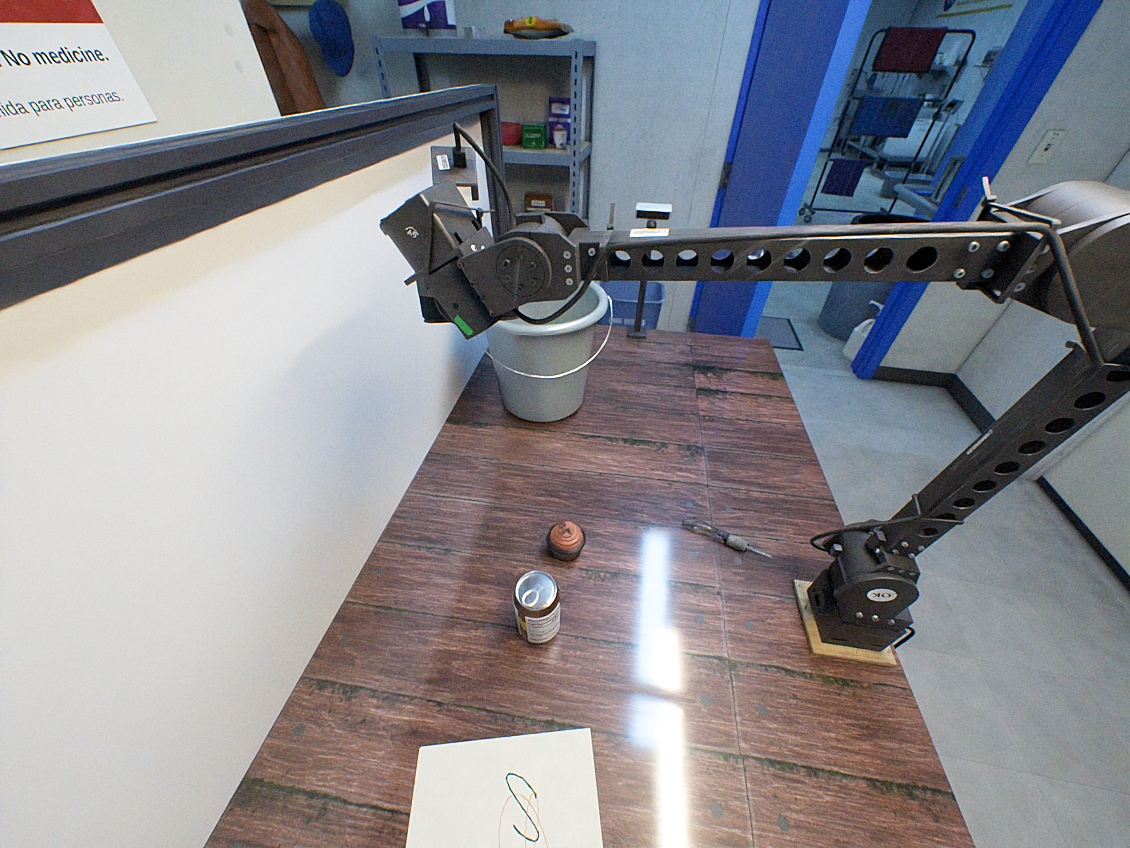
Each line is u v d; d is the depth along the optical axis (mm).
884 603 520
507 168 2167
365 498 686
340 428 603
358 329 619
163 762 398
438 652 603
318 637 606
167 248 353
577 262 344
